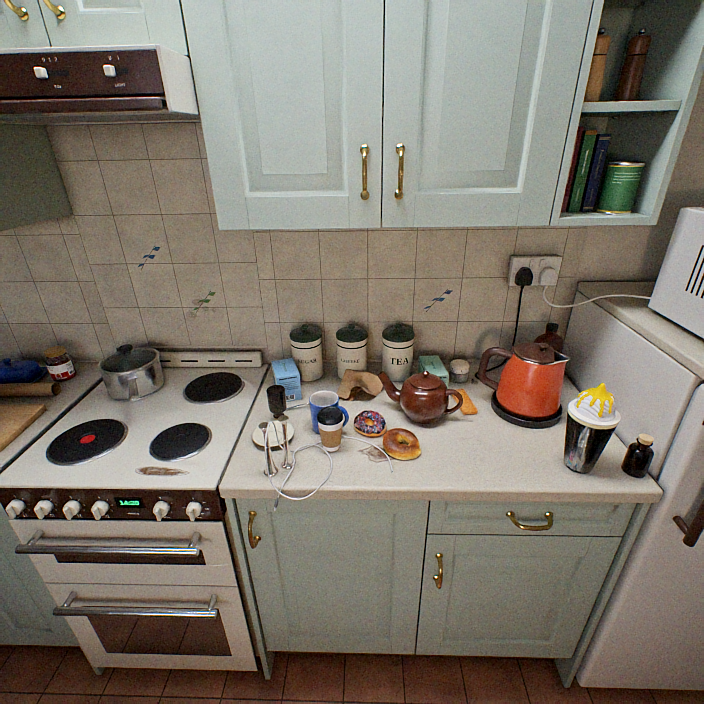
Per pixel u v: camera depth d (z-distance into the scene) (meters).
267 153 0.898
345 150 0.892
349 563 1.114
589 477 0.954
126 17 0.795
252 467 1.003
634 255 1.280
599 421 0.883
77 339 1.469
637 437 1.018
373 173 0.909
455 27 0.787
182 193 1.228
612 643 1.182
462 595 1.165
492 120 0.856
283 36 0.802
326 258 1.306
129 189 1.228
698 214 0.905
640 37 0.867
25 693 1.365
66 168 1.206
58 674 1.413
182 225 1.272
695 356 0.854
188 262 1.326
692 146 1.138
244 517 1.042
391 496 0.944
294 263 1.317
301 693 1.351
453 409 1.130
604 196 0.967
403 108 0.850
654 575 1.039
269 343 1.453
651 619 1.124
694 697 1.322
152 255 1.318
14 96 0.749
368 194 0.926
